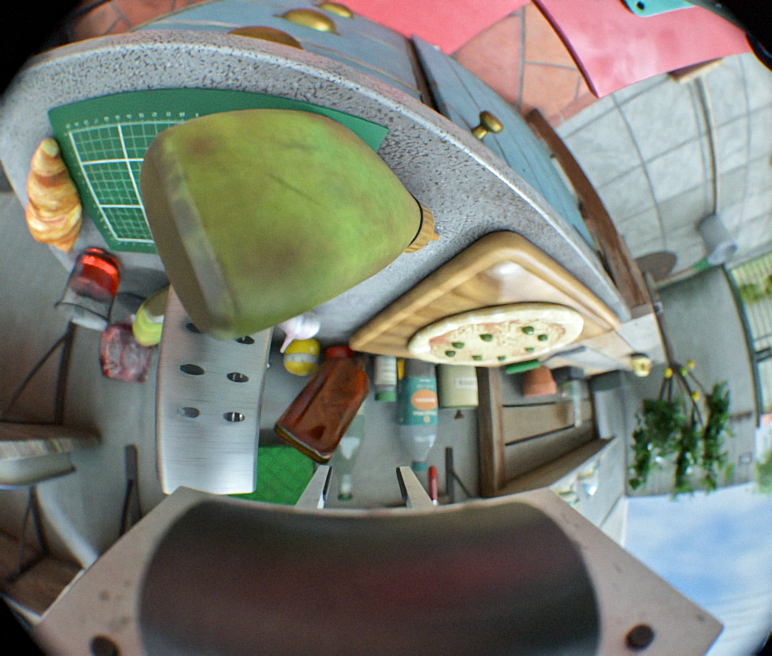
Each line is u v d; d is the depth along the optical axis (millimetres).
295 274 71
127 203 115
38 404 172
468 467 732
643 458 1366
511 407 872
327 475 139
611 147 707
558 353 675
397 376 675
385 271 269
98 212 107
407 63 277
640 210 1012
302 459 447
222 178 51
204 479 103
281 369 518
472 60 501
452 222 198
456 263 239
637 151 671
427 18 360
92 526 188
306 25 169
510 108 542
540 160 423
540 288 260
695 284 1489
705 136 383
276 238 64
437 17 355
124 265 186
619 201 999
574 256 232
